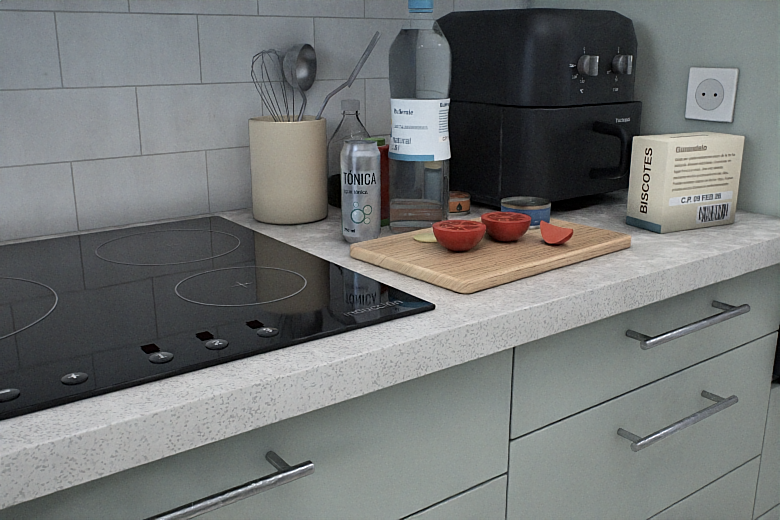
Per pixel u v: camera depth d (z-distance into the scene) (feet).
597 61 3.755
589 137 3.972
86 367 2.079
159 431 1.895
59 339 2.273
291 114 4.188
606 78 3.952
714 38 4.089
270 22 4.001
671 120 4.369
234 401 2.005
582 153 3.966
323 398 2.177
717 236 3.569
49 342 2.251
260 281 2.825
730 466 4.059
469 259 2.992
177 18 3.711
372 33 4.384
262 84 4.049
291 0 4.044
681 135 3.733
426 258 3.005
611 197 4.459
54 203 3.557
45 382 1.987
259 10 3.950
